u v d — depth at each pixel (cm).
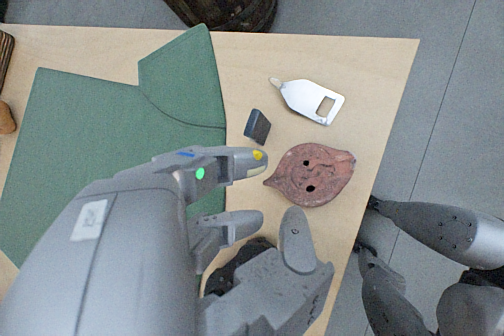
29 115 51.3
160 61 35.8
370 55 23.7
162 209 5.8
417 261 84.8
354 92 24.0
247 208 27.7
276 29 118.5
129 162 36.4
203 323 5.3
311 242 8.6
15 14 253.7
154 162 9.3
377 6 99.5
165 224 5.5
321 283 6.7
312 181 22.0
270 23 115.8
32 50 54.9
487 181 79.1
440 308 29.3
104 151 39.2
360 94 23.7
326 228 23.8
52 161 45.6
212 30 101.4
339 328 93.0
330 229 23.6
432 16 90.7
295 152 22.9
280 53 28.0
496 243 26.4
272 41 28.6
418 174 87.3
